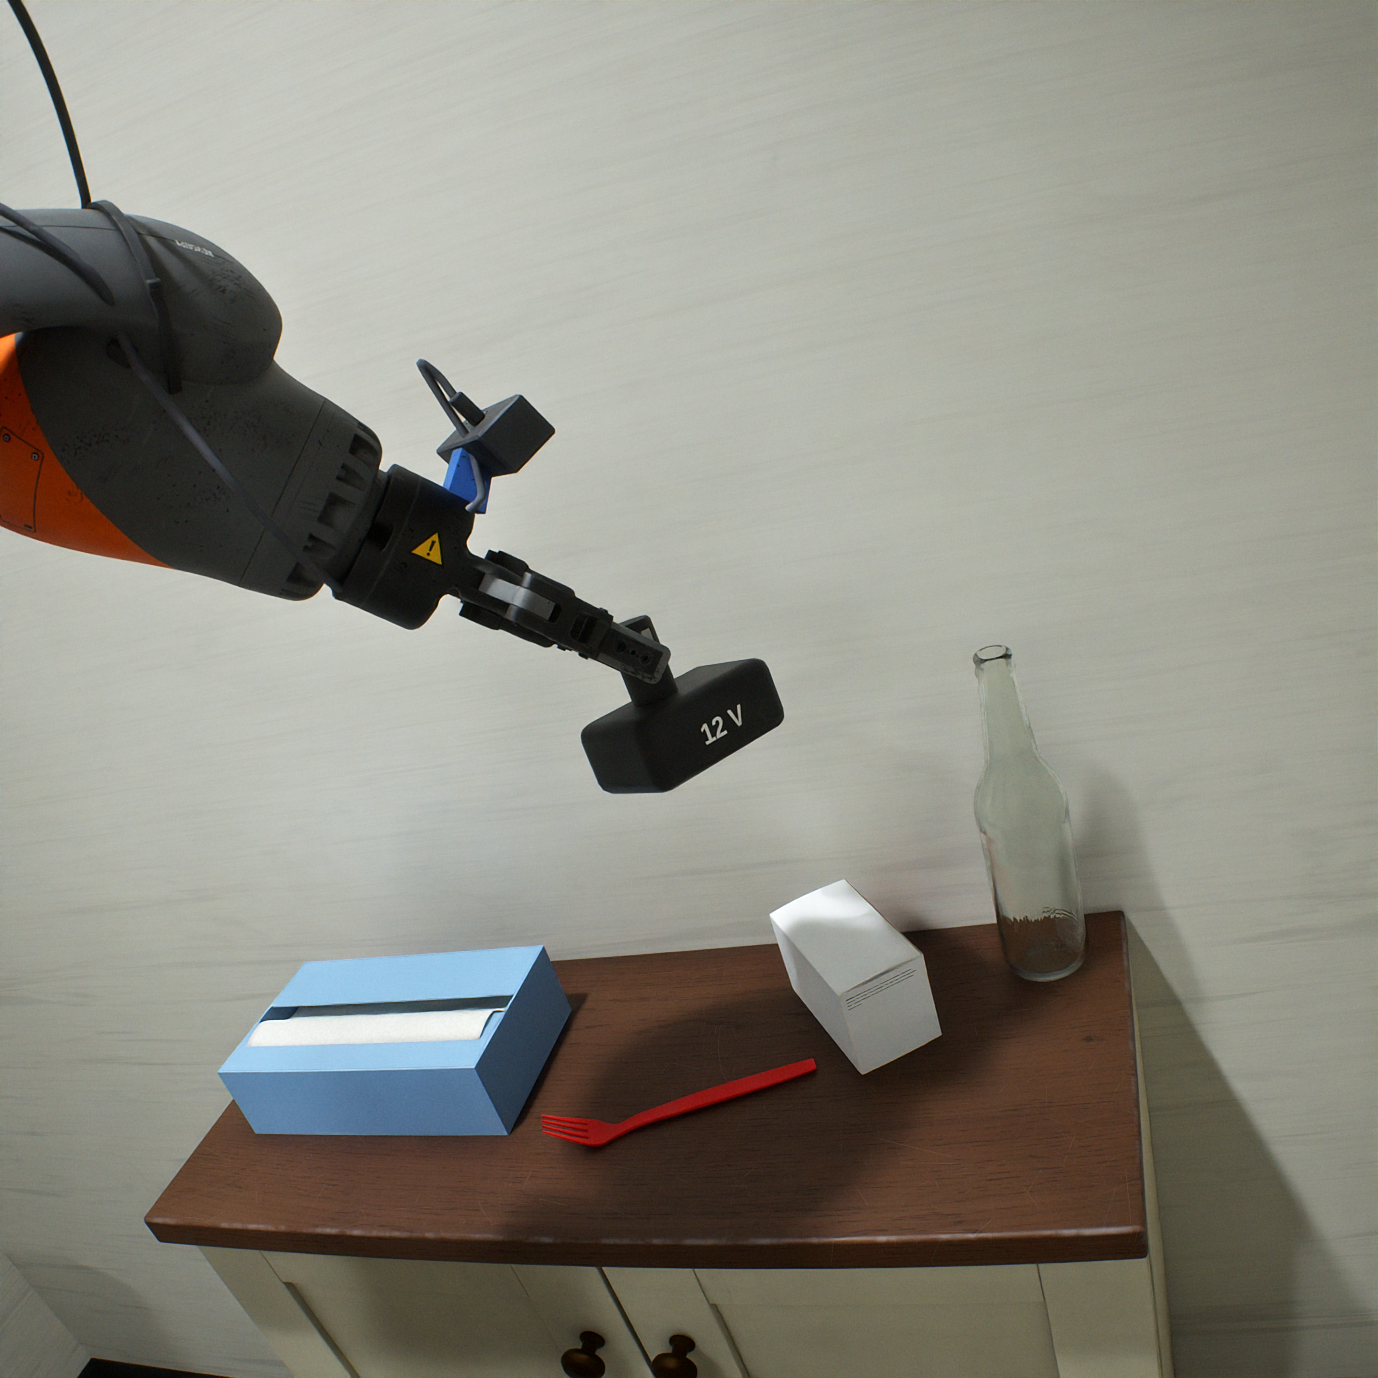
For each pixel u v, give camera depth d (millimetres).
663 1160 815
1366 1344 1139
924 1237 700
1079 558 811
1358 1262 1082
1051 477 788
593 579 891
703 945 1039
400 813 1036
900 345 766
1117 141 680
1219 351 727
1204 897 919
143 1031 1269
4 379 466
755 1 680
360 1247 824
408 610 585
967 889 958
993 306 743
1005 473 793
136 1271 1549
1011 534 813
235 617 972
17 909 1218
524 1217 795
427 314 816
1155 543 795
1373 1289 1097
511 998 948
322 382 856
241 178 791
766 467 824
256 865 1104
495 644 935
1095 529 799
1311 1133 1014
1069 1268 726
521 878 1044
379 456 567
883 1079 834
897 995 831
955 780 913
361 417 864
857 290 755
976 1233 692
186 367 478
